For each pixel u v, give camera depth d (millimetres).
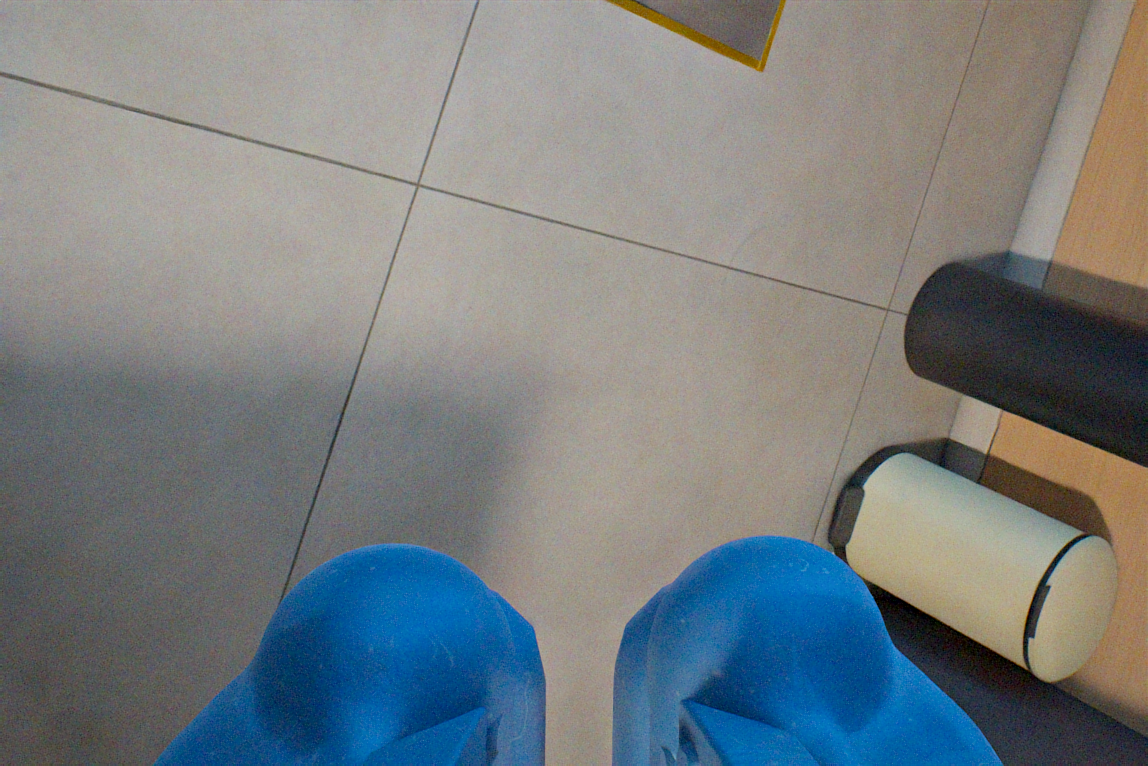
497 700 83
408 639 80
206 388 1147
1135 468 1910
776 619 84
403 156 1238
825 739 79
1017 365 1806
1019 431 2050
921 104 1847
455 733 79
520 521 1465
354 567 84
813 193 1714
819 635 84
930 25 1817
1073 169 2079
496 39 1285
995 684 1825
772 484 1801
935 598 1810
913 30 1791
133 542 1131
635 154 1461
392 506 1328
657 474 1618
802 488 1856
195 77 1074
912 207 1892
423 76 1234
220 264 1129
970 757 82
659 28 1442
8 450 1035
